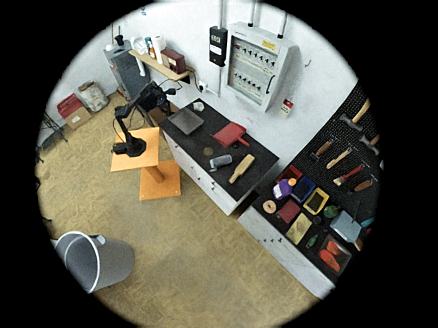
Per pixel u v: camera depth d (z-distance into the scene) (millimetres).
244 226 1634
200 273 1567
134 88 2098
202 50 1095
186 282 1527
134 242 1707
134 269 1575
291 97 833
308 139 922
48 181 2051
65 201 1915
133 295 1451
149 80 2178
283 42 608
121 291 1462
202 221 1817
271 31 661
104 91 2772
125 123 2527
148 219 1828
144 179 2049
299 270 1175
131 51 1535
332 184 943
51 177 2082
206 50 1066
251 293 1468
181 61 1183
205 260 1627
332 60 547
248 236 1734
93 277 1351
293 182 861
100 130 2474
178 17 1011
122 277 1396
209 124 1383
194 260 1627
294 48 617
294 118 907
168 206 1898
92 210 1869
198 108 1448
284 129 1023
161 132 2098
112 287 1475
